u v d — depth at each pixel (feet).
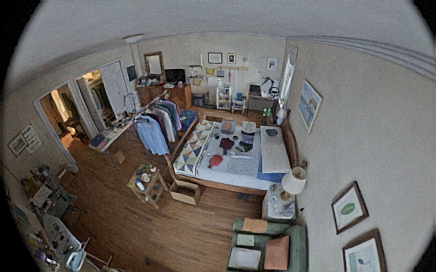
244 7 1.943
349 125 2.915
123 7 1.101
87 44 2.899
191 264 4.941
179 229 6.289
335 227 2.513
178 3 1.529
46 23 0.420
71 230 4.578
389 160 1.514
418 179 0.836
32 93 4.019
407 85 1.104
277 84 13.796
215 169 7.151
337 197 2.915
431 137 0.690
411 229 0.687
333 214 2.778
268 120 10.743
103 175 8.351
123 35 4.022
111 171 8.745
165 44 13.200
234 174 6.933
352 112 2.806
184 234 6.105
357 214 1.956
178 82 14.204
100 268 3.665
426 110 0.773
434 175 0.569
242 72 13.891
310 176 4.861
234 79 14.540
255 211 7.236
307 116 5.836
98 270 3.411
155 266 4.598
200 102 16.151
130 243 5.230
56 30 0.699
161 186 7.623
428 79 0.660
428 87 0.687
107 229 5.475
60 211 3.811
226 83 14.999
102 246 4.632
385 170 1.572
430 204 0.521
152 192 7.249
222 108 15.913
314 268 2.644
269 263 3.763
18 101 2.963
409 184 0.986
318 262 2.616
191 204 7.495
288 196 5.744
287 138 8.302
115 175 8.518
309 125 5.523
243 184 7.066
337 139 3.440
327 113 4.175
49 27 0.523
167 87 14.625
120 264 4.215
